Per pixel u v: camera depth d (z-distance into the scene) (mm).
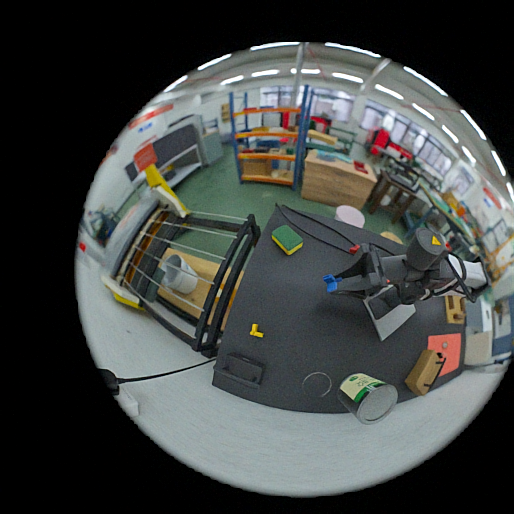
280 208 540
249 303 365
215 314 404
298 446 107
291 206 1727
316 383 287
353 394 213
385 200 1637
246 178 1794
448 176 3852
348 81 1707
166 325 339
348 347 340
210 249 1317
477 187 2638
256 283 393
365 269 261
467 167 2329
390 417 182
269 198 1765
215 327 385
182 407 99
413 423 112
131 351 114
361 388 214
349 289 250
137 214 399
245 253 527
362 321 377
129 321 215
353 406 184
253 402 249
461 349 325
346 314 383
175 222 532
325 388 282
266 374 286
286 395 263
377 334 362
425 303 428
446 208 1158
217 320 397
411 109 1853
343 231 523
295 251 455
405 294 287
